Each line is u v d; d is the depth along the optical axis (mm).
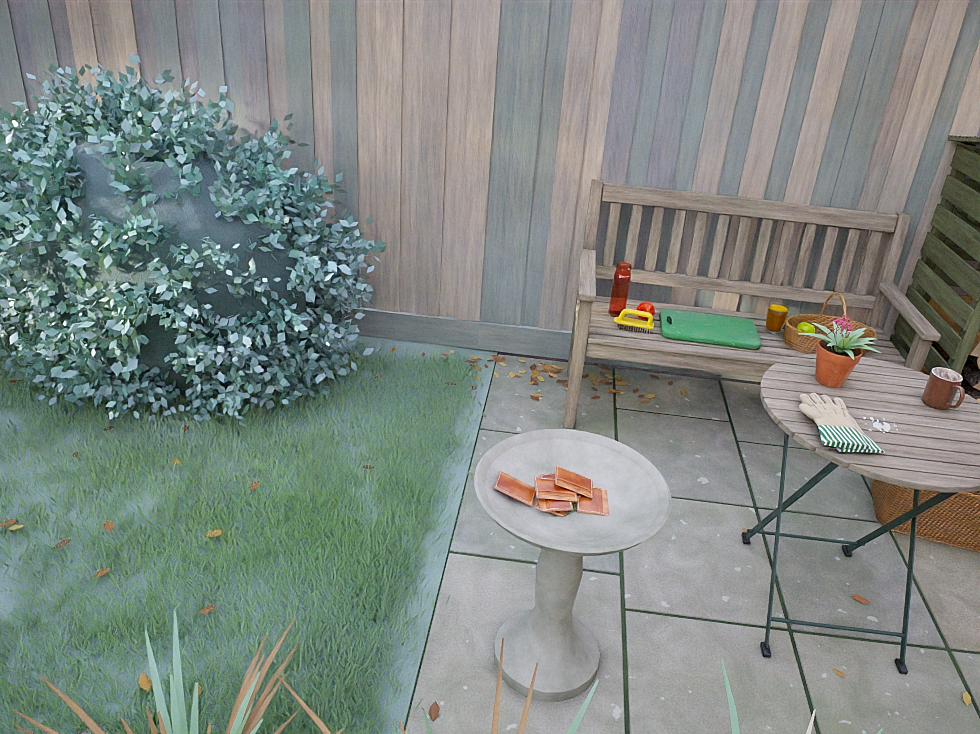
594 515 1813
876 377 2218
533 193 3349
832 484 2951
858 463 1814
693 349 2951
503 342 3713
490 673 2071
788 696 2060
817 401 2002
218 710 1881
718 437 3198
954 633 2296
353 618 2170
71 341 2802
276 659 2046
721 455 3081
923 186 3124
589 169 3269
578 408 3329
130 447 2804
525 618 2126
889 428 1965
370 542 2471
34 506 2467
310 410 3122
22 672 1942
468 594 2324
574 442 2013
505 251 3488
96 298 2726
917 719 2013
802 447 3175
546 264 3495
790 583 2452
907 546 2650
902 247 3137
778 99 3026
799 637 2252
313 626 2146
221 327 2888
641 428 3221
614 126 3160
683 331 3024
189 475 2677
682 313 3180
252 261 2655
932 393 2064
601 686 2056
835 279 3367
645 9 2928
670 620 2282
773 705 2031
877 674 2143
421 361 3535
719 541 2614
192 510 2506
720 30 2939
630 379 3592
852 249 3179
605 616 2281
